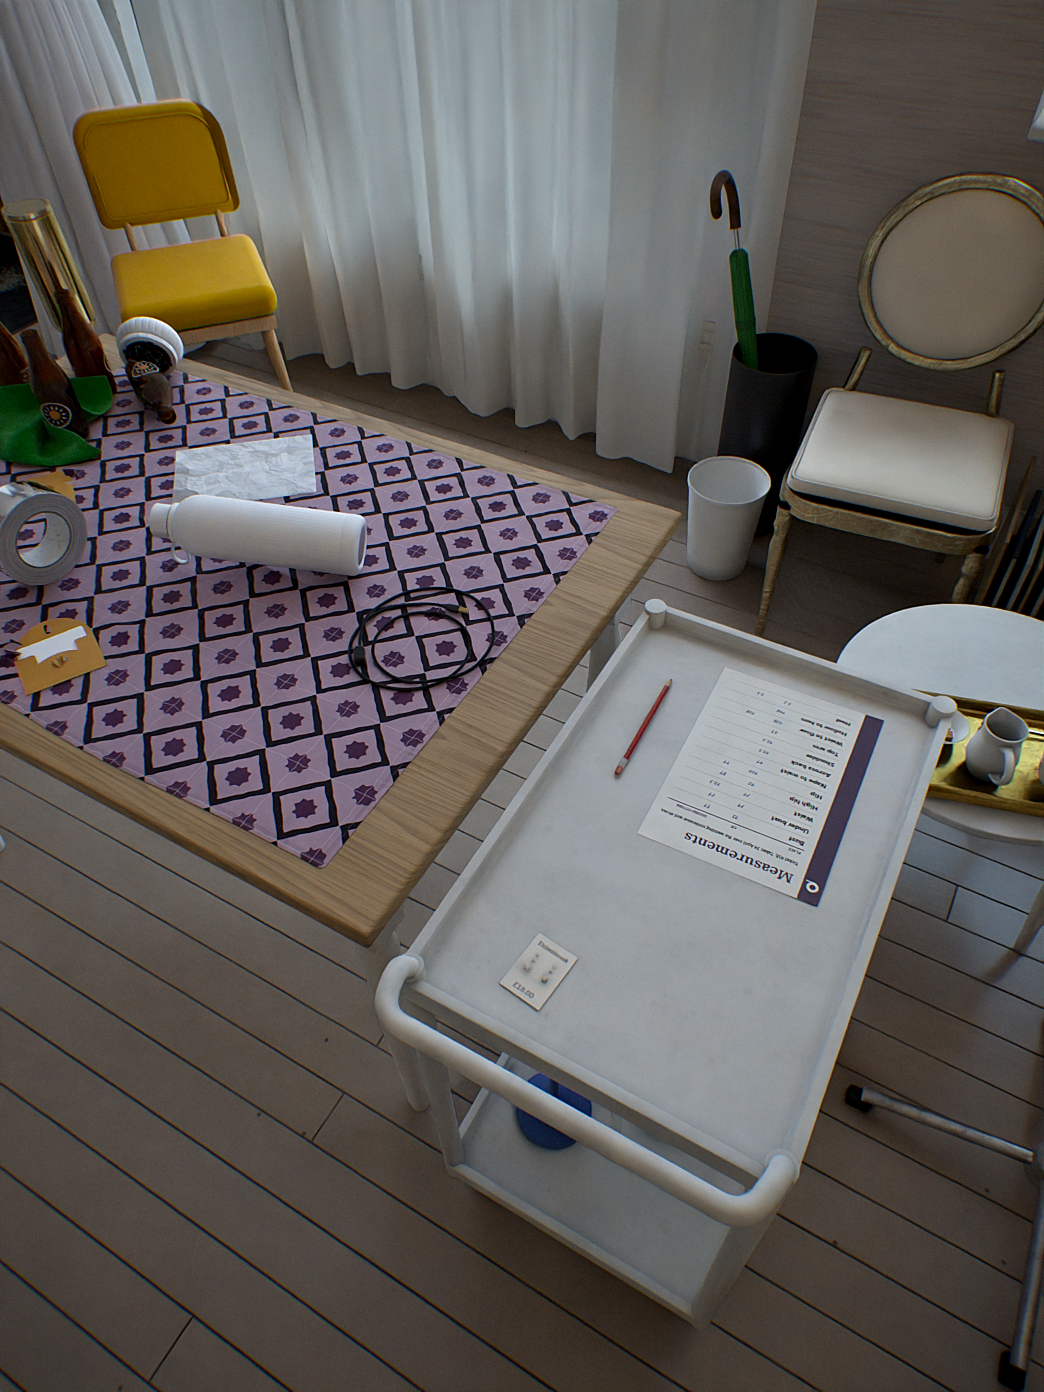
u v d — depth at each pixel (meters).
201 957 1.779
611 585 1.314
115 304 3.070
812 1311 1.385
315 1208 1.489
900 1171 1.508
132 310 2.565
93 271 3.004
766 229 2.220
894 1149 1.531
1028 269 1.923
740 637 1.281
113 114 2.611
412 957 0.958
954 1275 1.413
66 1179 1.526
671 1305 1.273
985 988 1.708
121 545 1.394
